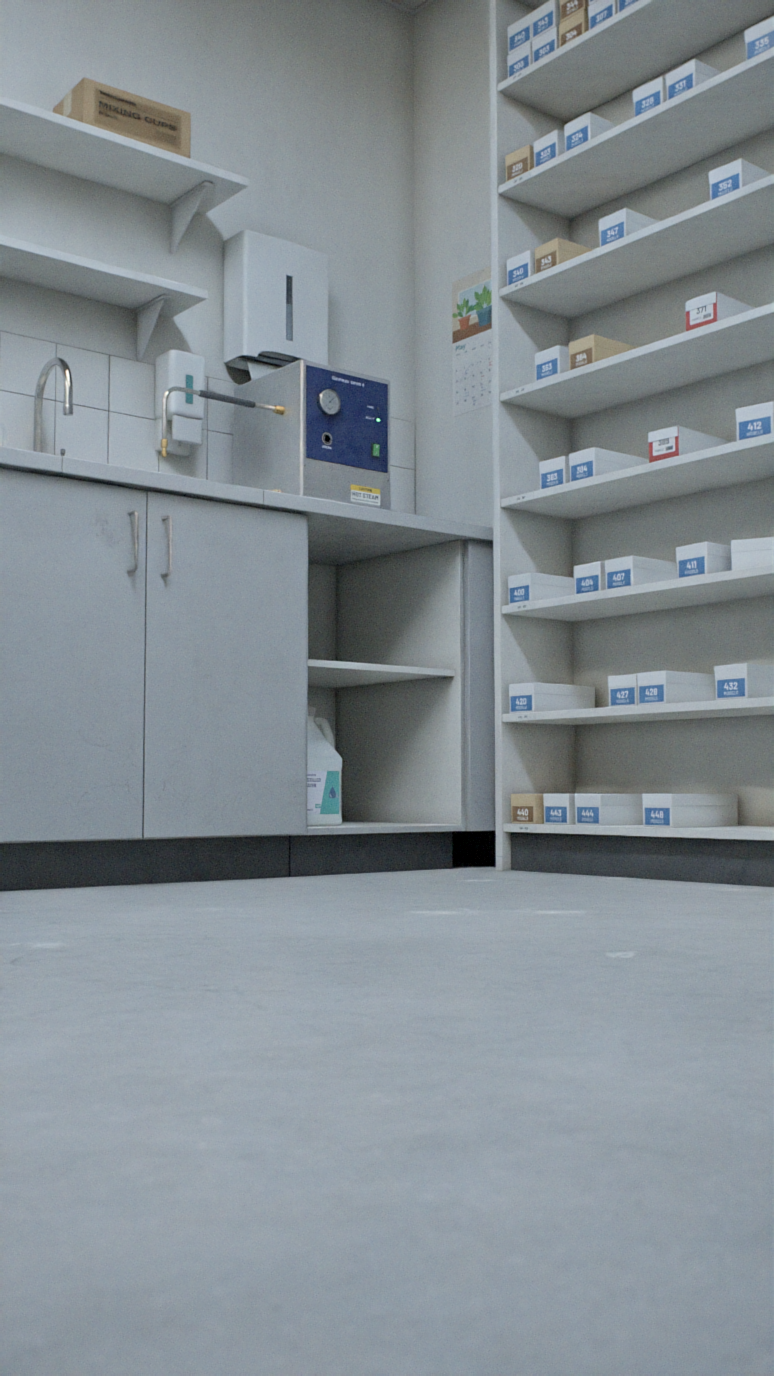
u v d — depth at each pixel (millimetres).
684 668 3340
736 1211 655
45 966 1572
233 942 1818
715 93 3045
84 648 2822
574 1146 775
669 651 3379
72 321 3510
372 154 4189
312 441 3474
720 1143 781
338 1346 497
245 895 2632
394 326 4204
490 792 3529
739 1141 785
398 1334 508
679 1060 1021
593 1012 1242
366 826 3324
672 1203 668
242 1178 712
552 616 3528
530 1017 1215
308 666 3246
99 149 3387
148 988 1396
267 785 3090
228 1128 817
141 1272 573
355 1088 926
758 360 3183
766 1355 488
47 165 3473
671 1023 1183
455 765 3509
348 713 3881
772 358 3168
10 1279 565
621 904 2413
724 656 3247
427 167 4244
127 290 3480
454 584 3545
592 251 3279
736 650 3220
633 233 3178
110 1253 597
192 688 2980
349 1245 607
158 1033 1137
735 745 3210
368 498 3583
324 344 3872
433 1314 527
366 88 4189
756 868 2860
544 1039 1108
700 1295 546
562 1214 651
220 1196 680
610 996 1338
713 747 3260
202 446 3725
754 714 3126
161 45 3729
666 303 3438
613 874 3170
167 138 3458
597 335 3287
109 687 2853
